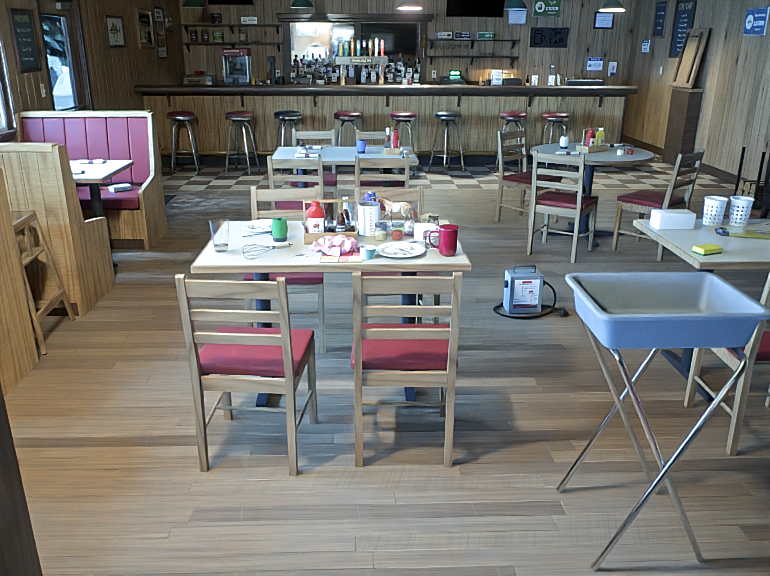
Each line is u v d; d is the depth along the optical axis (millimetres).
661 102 10425
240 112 8632
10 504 1720
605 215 6870
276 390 2644
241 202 7343
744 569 2263
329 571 2252
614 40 11508
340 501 2595
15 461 1748
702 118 9182
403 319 3369
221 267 2873
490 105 9370
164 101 9192
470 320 4279
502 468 2799
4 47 5560
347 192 7845
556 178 6359
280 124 8901
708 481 2719
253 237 3281
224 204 7251
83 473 2753
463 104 9353
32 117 5767
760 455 2892
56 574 2229
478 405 3285
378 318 4304
